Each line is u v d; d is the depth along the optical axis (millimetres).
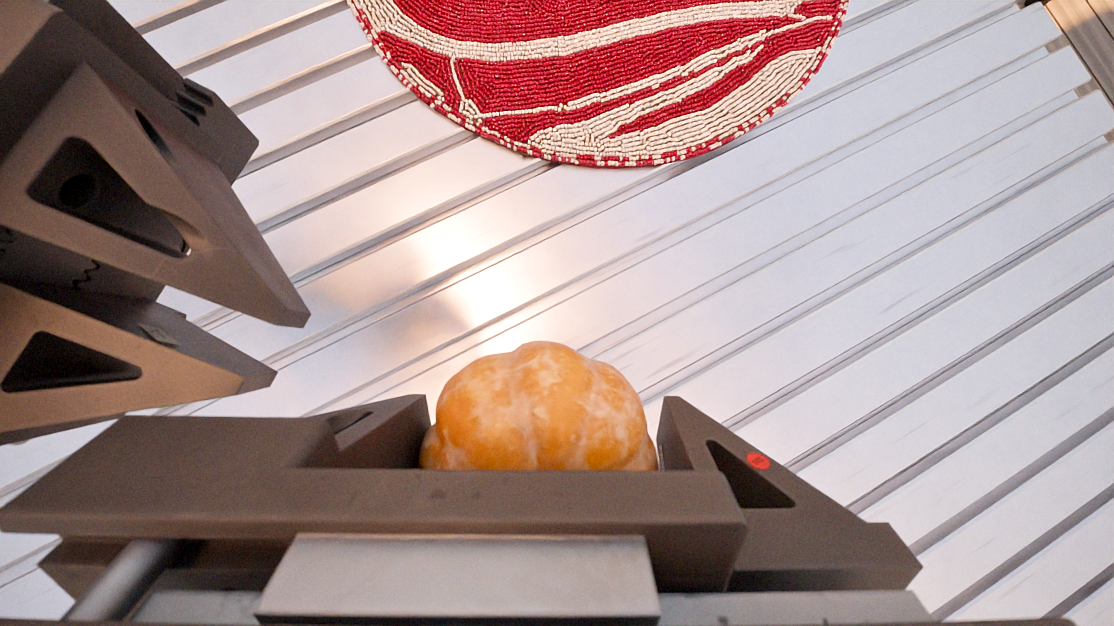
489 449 80
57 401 69
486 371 90
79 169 63
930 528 241
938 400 251
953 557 240
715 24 271
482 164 254
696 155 258
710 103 262
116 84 66
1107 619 240
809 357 250
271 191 245
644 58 265
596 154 253
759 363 248
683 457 88
